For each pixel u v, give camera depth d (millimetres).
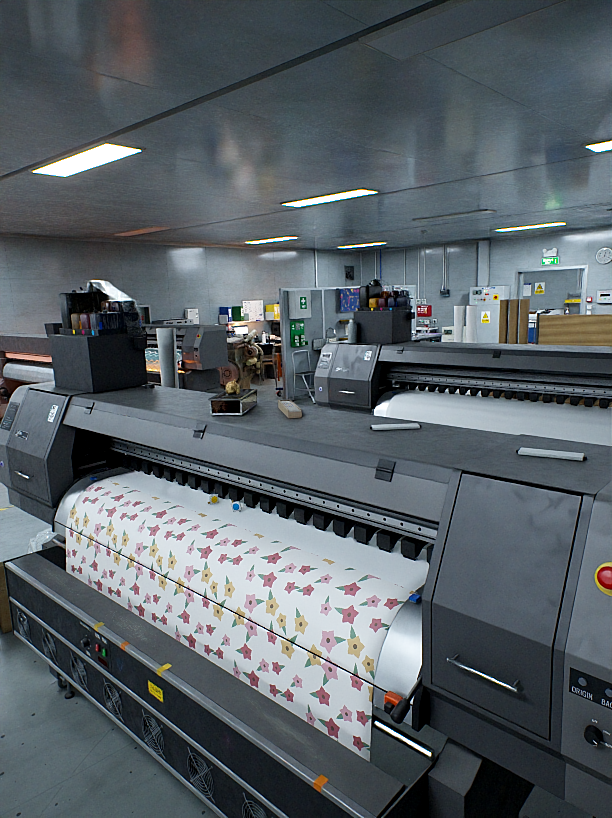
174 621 1968
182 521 2085
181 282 11463
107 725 2515
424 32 2463
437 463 1368
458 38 2538
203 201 6586
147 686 1766
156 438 2082
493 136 4260
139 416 2192
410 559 1697
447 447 1503
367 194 6405
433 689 1296
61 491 2578
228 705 1540
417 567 1648
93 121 3562
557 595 1110
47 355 7130
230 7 2229
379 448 1517
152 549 2066
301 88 3108
